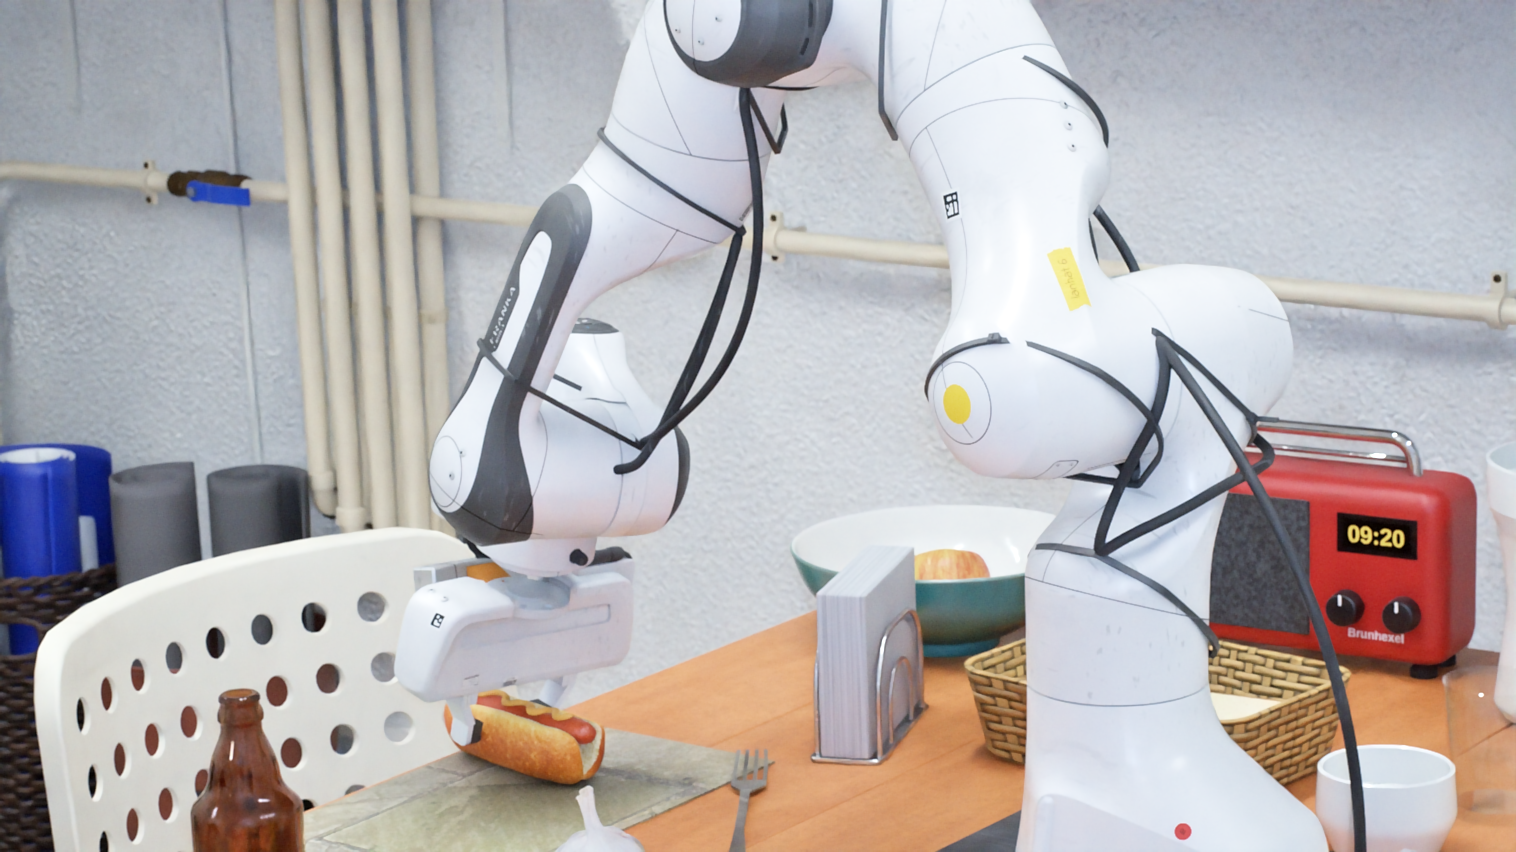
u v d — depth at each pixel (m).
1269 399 2.118
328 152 3.654
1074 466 2.032
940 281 3.318
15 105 4.052
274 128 3.808
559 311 2.317
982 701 2.548
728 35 2.147
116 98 3.948
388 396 3.690
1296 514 2.739
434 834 2.434
